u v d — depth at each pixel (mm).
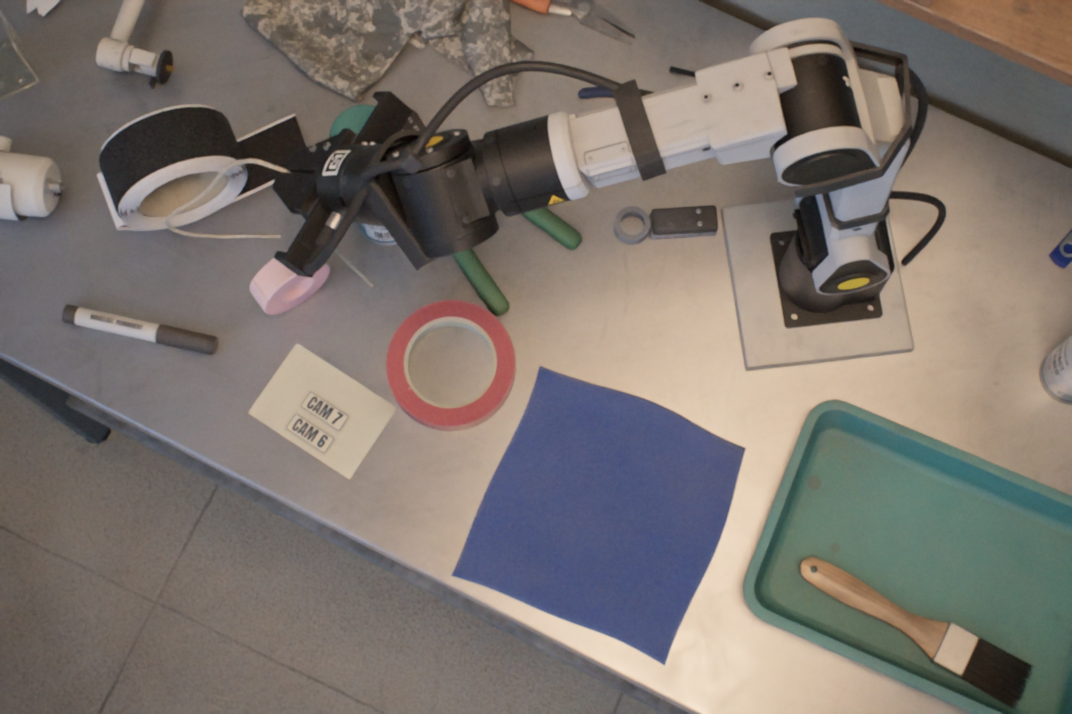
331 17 1460
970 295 1389
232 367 1360
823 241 1239
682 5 1476
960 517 1323
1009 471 1299
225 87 1444
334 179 1088
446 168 989
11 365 1789
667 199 1414
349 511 1322
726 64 977
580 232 1403
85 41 1456
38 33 1458
